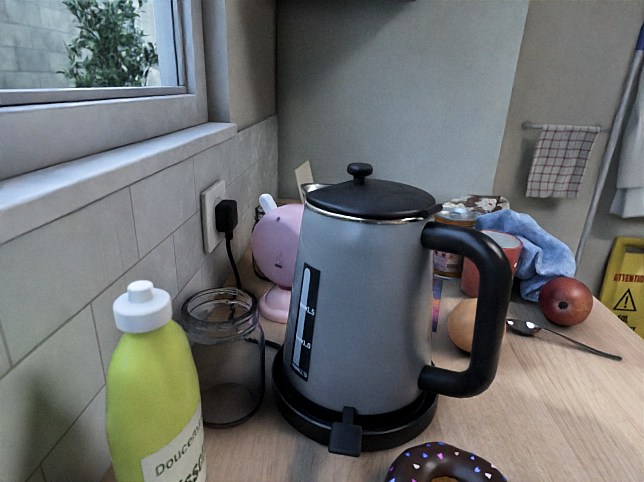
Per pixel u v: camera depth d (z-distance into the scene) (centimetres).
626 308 195.9
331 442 32.7
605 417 42.0
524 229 65.7
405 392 37.1
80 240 28.6
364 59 101.0
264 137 90.1
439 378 36.7
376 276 33.0
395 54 100.2
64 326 27.4
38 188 25.1
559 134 168.1
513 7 95.0
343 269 33.4
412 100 103.8
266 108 94.5
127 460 22.0
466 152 107.6
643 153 164.1
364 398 36.0
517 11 95.3
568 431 40.0
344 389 36.0
